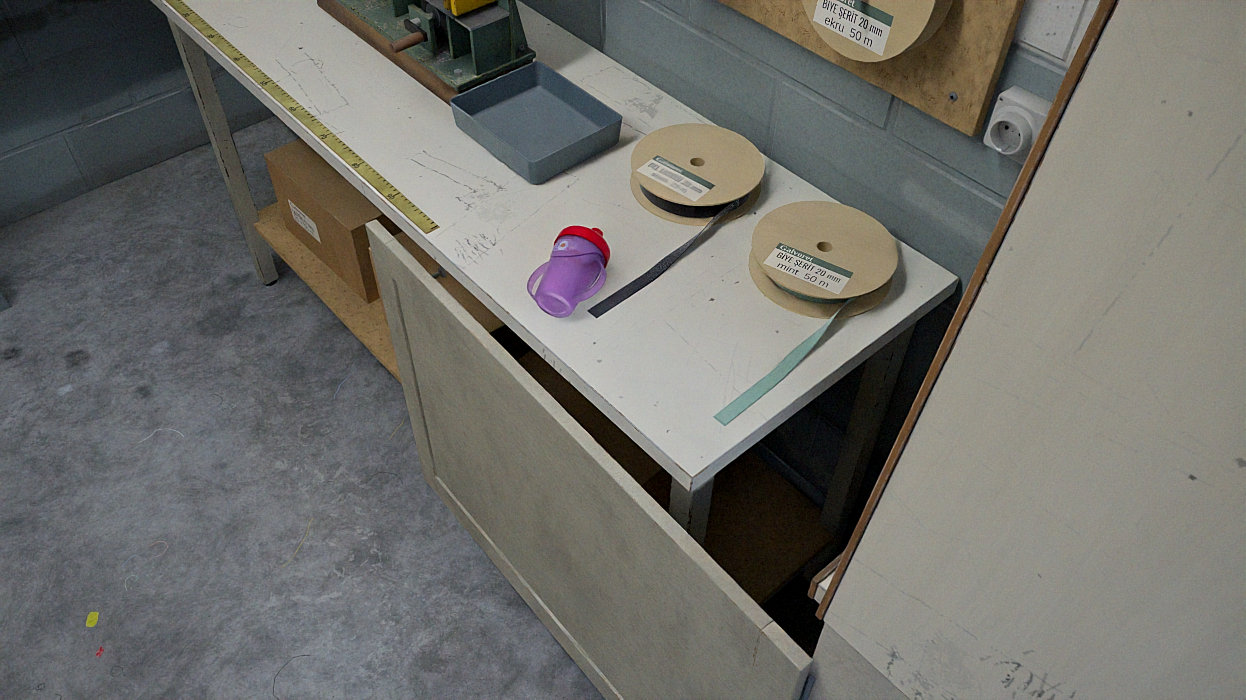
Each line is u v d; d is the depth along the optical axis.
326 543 2.050
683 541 1.144
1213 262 0.553
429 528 2.078
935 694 0.859
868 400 1.558
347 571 2.007
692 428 1.181
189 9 1.829
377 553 2.036
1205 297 0.563
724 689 1.257
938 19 1.151
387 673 1.862
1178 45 0.525
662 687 1.451
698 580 1.143
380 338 2.163
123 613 1.937
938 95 1.223
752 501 1.888
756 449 2.022
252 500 2.119
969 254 1.340
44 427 2.245
